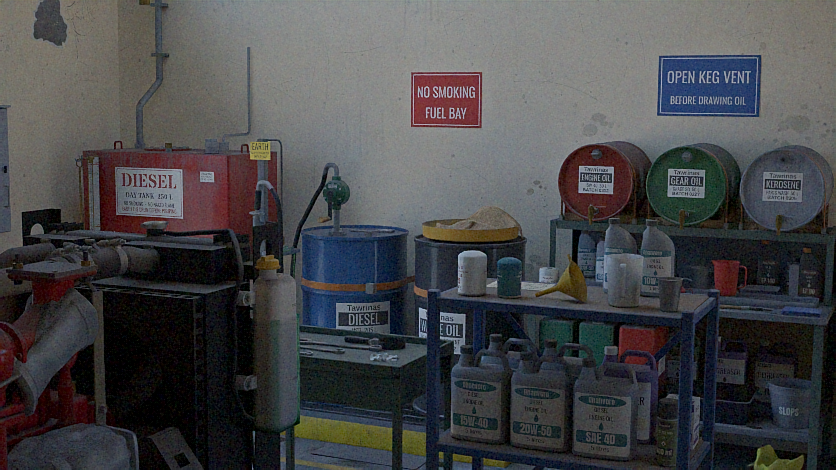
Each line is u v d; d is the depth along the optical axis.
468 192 6.249
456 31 6.178
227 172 6.118
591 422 3.551
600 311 3.441
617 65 5.830
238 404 2.221
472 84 6.169
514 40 6.046
